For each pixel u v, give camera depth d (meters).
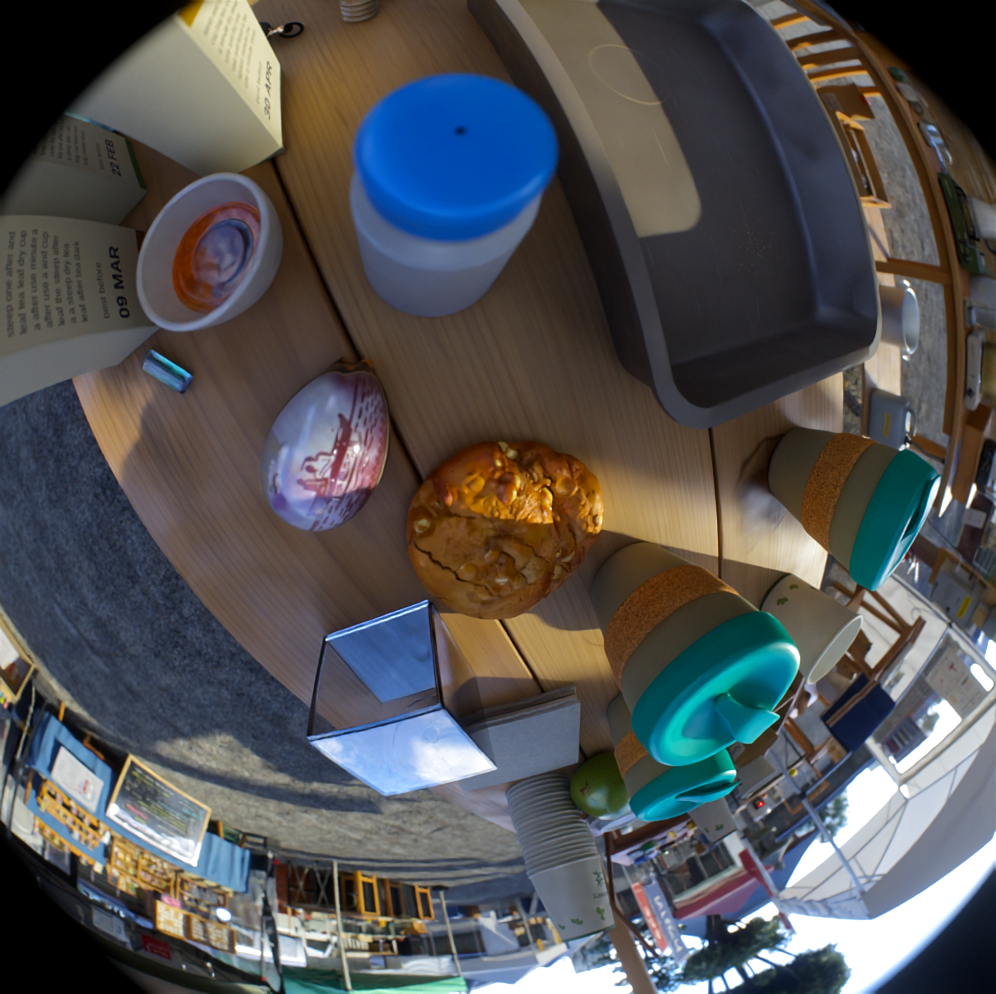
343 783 1.752
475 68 0.090
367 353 0.152
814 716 4.115
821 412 0.228
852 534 0.156
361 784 1.780
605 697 0.309
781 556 0.289
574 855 0.270
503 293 0.153
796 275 0.169
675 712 0.134
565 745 0.304
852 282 0.142
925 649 1.283
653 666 0.152
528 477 0.180
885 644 1.714
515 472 0.168
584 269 0.155
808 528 0.201
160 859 1.035
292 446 0.125
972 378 0.472
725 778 0.210
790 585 0.288
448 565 0.176
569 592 0.239
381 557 0.198
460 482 0.164
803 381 0.145
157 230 0.066
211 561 0.173
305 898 2.258
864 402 1.072
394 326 0.149
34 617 0.787
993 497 0.535
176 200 0.062
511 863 3.491
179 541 0.163
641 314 0.117
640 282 0.112
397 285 0.099
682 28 0.067
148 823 1.149
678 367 0.178
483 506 0.168
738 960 6.042
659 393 0.132
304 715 1.425
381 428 0.147
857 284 0.139
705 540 0.250
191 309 0.098
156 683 1.167
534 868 0.269
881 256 0.771
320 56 0.064
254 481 0.163
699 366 0.174
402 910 2.919
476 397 0.173
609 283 0.139
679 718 0.140
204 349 0.128
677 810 0.238
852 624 0.246
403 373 0.160
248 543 0.175
